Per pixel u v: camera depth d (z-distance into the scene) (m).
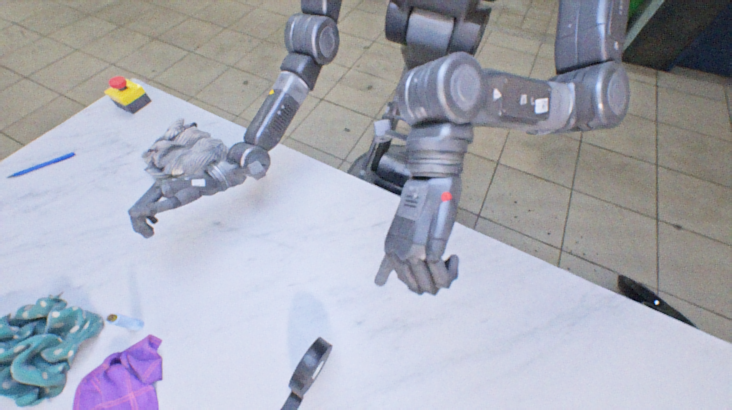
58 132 0.822
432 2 0.691
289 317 0.558
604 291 0.583
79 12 2.671
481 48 2.360
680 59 2.086
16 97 2.050
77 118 0.851
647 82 2.116
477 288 0.587
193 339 0.539
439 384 0.500
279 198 0.703
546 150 1.778
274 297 0.578
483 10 0.688
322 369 0.513
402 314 0.561
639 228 1.496
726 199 1.587
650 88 2.082
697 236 1.472
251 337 0.540
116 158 0.771
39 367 0.504
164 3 2.764
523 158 1.745
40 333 0.536
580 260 1.406
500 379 0.504
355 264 0.614
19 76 2.175
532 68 2.214
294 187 0.720
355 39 2.437
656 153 1.764
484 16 0.684
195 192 0.541
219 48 2.371
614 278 1.360
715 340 0.537
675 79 2.132
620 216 1.533
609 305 0.569
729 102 1.996
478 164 1.722
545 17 2.601
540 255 1.420
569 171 1.692
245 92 2.079
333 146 1.802
